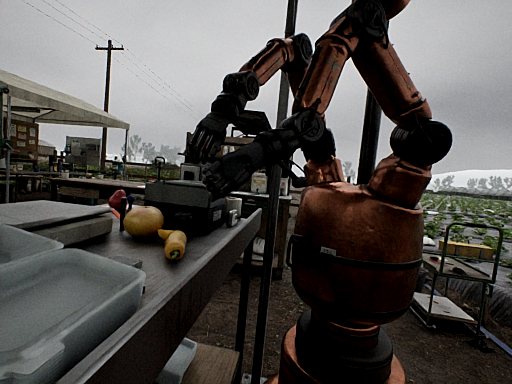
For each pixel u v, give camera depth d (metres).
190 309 0.383
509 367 1.701
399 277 0.697
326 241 0.728
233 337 1.724
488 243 3.902
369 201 0.689
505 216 10.459
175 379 0.939
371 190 0.739
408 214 0.672
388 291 0.693
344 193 0.726
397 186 0.674
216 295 2.293
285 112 1.200
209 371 1.052
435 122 0.622
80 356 0.237
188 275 0.373
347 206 0.705
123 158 6.852
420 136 0.632
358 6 0.548
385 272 0.683
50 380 0.191
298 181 0.511
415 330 2.007
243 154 0.478
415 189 0.668
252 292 2.416
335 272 0.711
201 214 0.834
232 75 0.624
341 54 0.546
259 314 1.254
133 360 0.242
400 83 0.611
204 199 0.829
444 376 1.546
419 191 0.675
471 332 2.070
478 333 2.002
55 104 4.737
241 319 1.184
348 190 0.731
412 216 0.677
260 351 1.284
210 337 1.700
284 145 0.486
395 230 0.677
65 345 0.215
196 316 0.414
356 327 0.789
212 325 1.837
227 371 1.061
